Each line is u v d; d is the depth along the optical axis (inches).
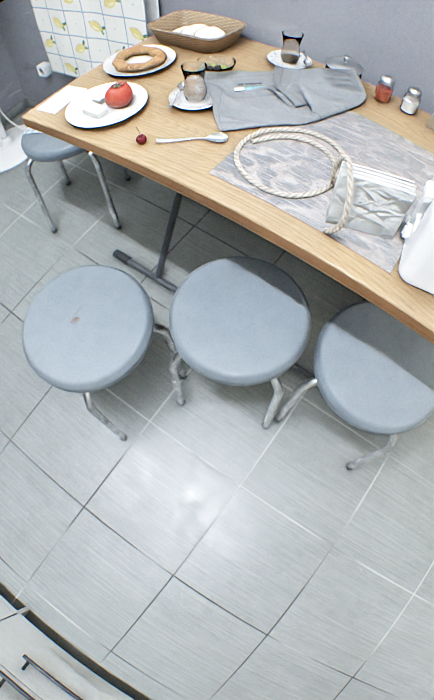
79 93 31.94
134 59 33.68
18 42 55.19
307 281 58.02
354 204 23.76
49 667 31.59
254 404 51.89
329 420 51.24
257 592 44.03
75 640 41.09
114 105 29.60
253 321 35.99
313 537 46.31
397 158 28.86
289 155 28.42
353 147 29.05
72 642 40.96
